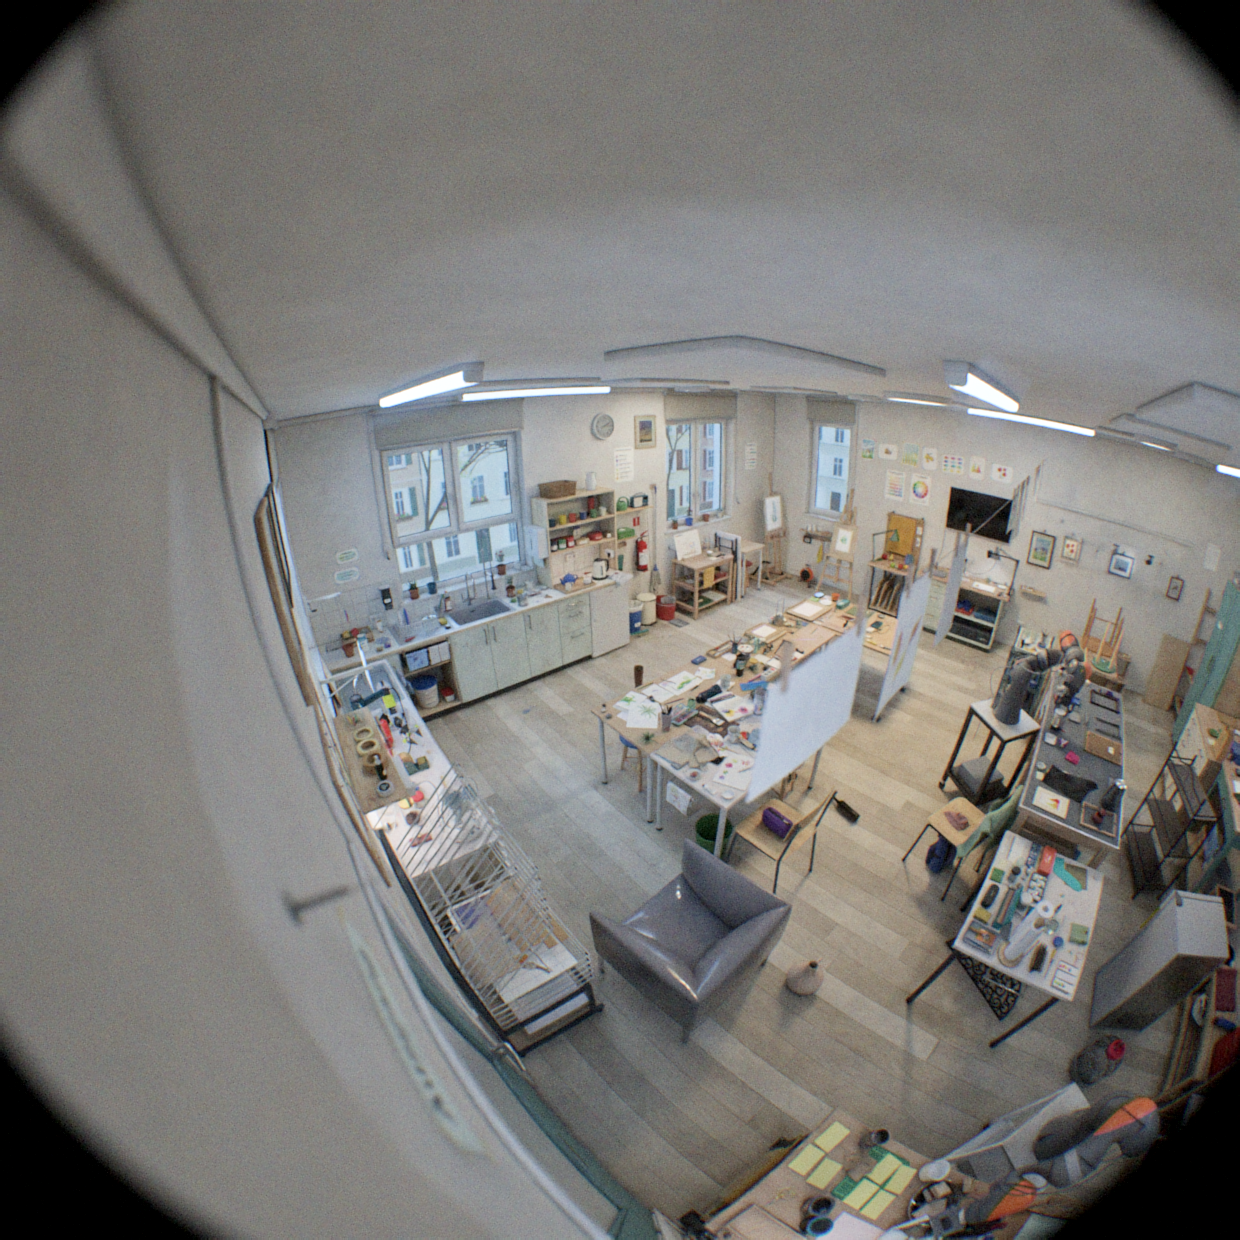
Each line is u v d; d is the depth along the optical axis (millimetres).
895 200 244
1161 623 3302
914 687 4609
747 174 247
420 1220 60
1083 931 1151
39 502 81
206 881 142
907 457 5866
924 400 3164
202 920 118
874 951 2045
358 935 410
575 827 3246
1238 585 1888
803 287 556
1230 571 2375
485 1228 85
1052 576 4534
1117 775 1819
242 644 464
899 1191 410
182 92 61
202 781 197
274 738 483
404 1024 339
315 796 633
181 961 84
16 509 65
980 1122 777
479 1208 107
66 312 84
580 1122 1268
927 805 3071
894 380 2146
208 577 363
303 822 450
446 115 159
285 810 387
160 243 158
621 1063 1600
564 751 4068
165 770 152
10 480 61
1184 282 147
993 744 3548
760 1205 515
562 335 1052
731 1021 1797
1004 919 1400
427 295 539
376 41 88
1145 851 1760
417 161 201
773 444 7605
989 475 4980
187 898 116
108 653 126
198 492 371
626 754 3737
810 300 630
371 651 3930
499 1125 311
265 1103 64
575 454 5315
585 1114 1313
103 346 130
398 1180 83
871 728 4076
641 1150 1115
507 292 586
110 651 129
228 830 205
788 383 3674
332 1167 59
